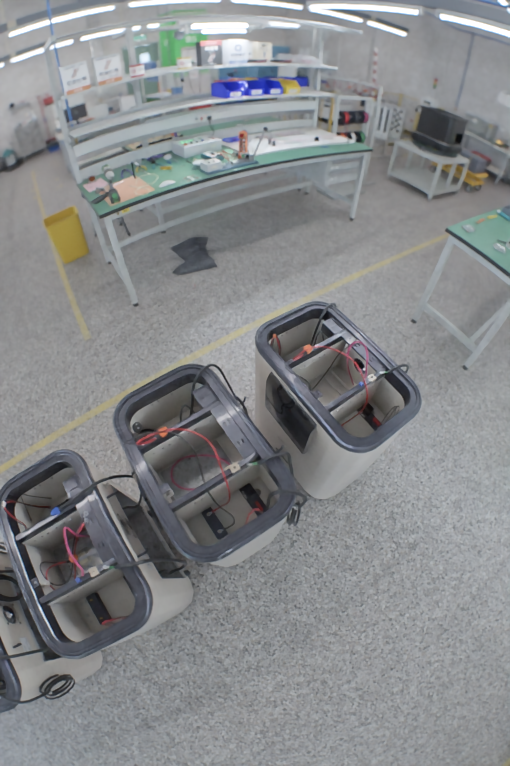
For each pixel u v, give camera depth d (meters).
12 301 2.372
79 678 0.845
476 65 3.429
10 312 2.293
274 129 2.488
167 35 3.663
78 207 3.322
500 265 1.398
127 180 1.852
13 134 4.683
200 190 3.380
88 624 0.825
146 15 4.095
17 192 4.003
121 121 1.575
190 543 0.808
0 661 0.535
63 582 0.872
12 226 3.239
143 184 1.788
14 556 0.735
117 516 0.913
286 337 1.339
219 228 2.865
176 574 1.273
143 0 1.795
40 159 5.096
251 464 0.946
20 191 4.007
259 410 1.538
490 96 3.701
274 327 1.227
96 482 0.877
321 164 2.369
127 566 0.742
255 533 0.820
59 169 4.399
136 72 1.372
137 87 1.650
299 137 2.369
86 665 0.904
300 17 5.276
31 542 0.833
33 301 2.354
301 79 2.246
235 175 1.949
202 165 1.819
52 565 0.848
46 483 0.956
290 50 6.382
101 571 0.755
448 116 2.644
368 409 1.265
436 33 3.471
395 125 4.140
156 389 1.072
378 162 4.227
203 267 2.494
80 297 2.352
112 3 1.663
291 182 3.525
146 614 0.688
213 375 1.100
